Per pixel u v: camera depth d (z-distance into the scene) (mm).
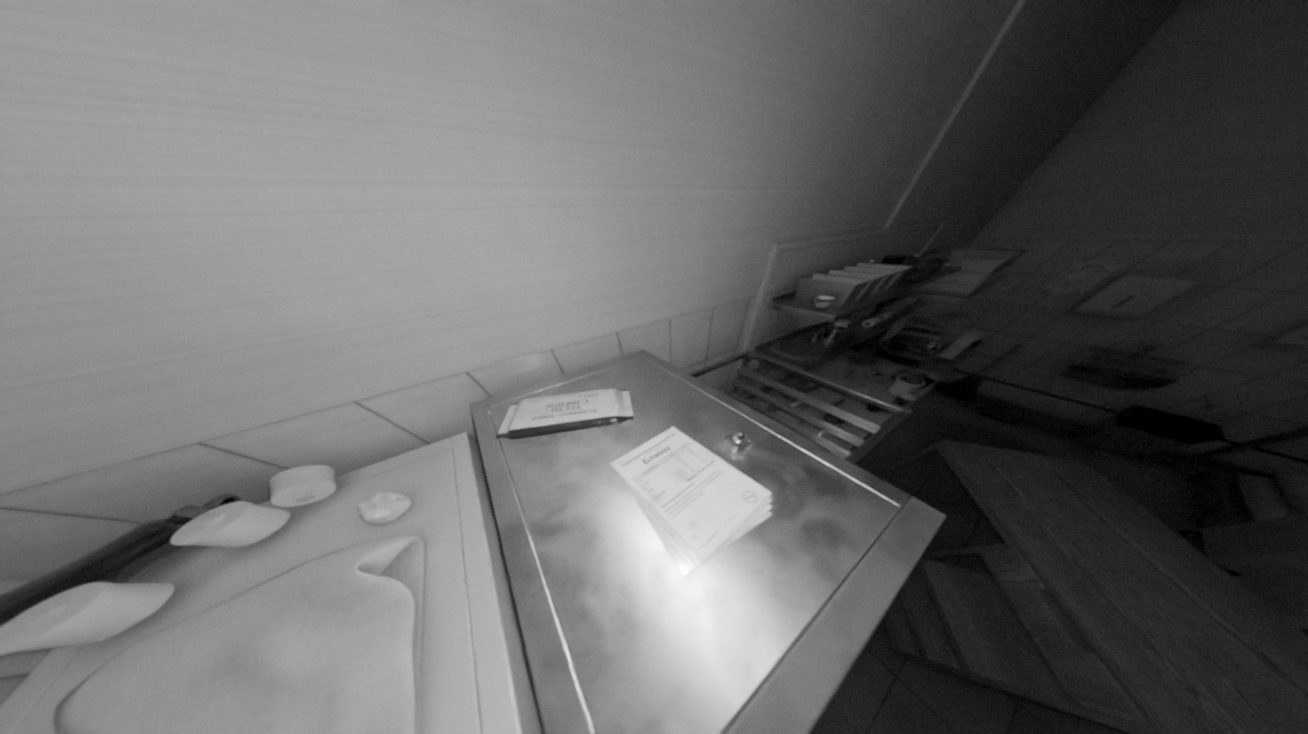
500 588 351
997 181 1534
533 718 265
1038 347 2185
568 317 596
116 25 207
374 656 274
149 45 217
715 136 508
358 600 314
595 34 342
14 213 230
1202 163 1403
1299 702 542
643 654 225
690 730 190
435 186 354
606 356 745
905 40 593
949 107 838
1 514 339
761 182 637
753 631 234
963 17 637
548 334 597
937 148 932
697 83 436
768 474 374
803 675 210
